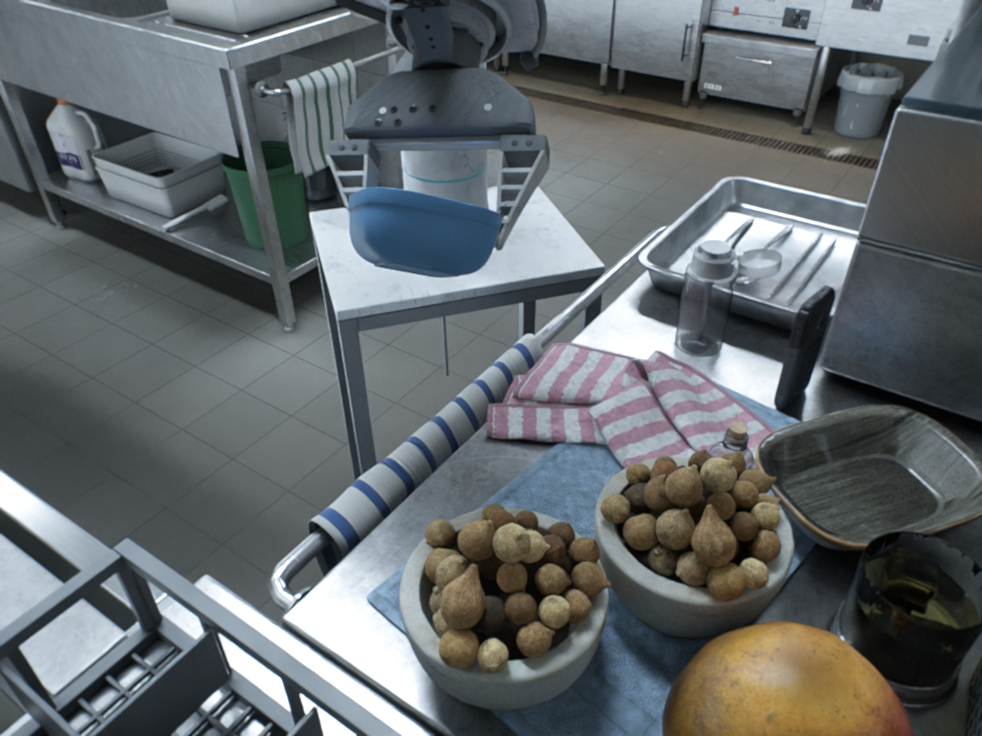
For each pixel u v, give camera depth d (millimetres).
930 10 3170
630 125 3839
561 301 2582
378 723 462
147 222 2621
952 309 756
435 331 2451
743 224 1147
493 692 514
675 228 1079
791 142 3639
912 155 708
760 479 613
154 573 550
